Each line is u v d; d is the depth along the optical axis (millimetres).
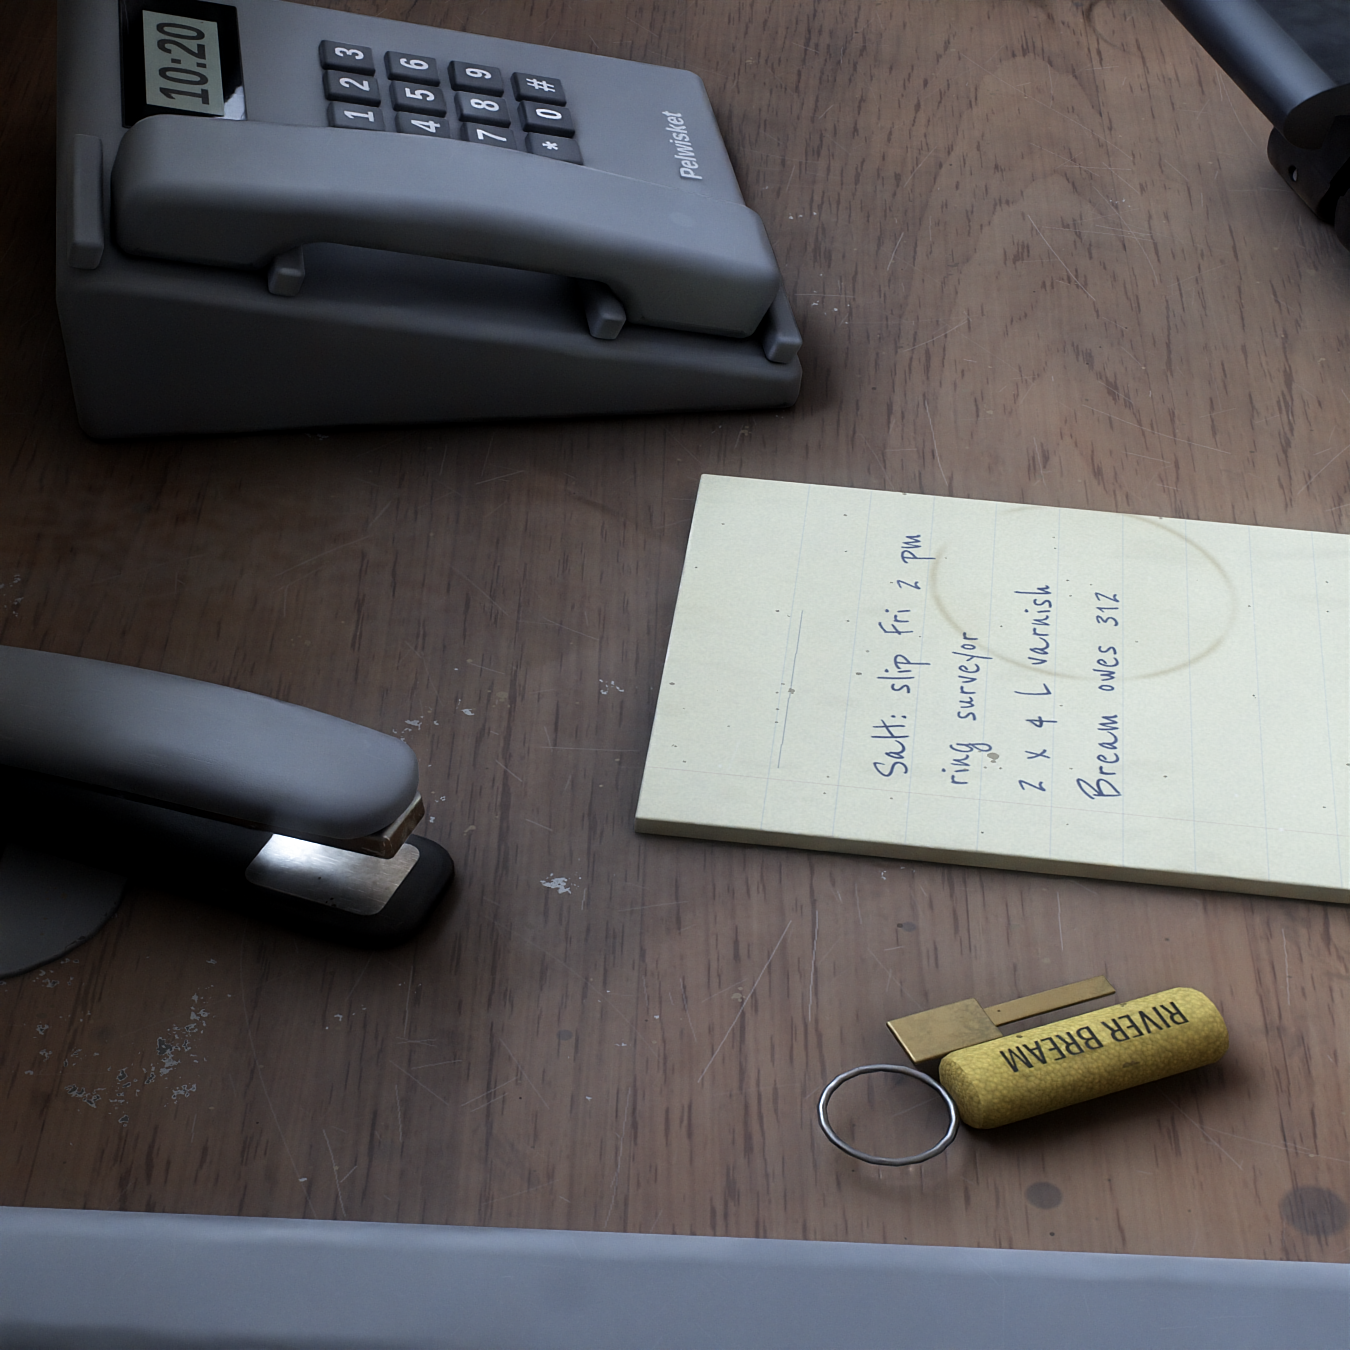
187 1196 541
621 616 680
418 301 704
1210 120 878
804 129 863
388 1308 336
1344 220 807
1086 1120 565
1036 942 602
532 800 629
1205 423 752
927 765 634
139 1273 338
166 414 715
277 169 675
